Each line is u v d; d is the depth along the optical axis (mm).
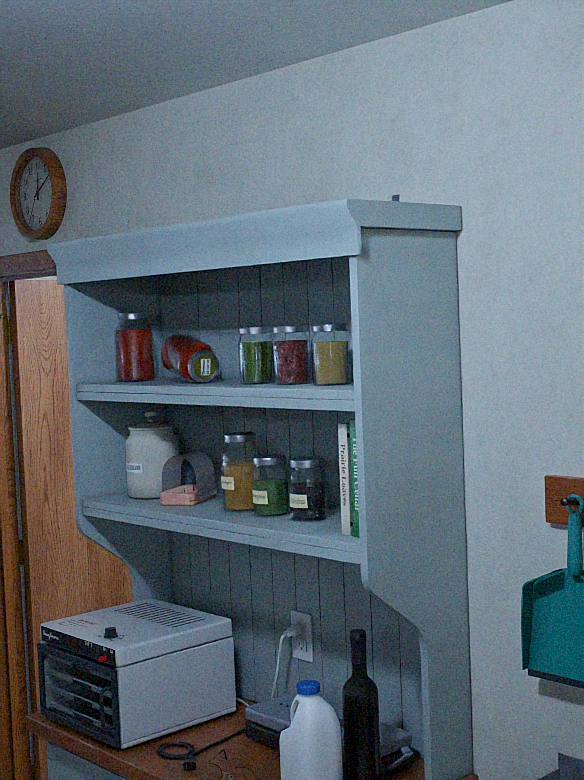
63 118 3127
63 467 4018
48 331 3966
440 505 2243
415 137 2332
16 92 2767
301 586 2659
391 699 2467
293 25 2249
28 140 3459
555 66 2075
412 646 2411
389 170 2391
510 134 2158
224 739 2554
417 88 2320
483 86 2197
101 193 3196
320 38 2360
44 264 3419
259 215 2210
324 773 2121
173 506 2669
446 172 2278
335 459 2546
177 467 2786
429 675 2228
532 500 2176
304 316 2590
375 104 2408
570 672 2084
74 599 4059
